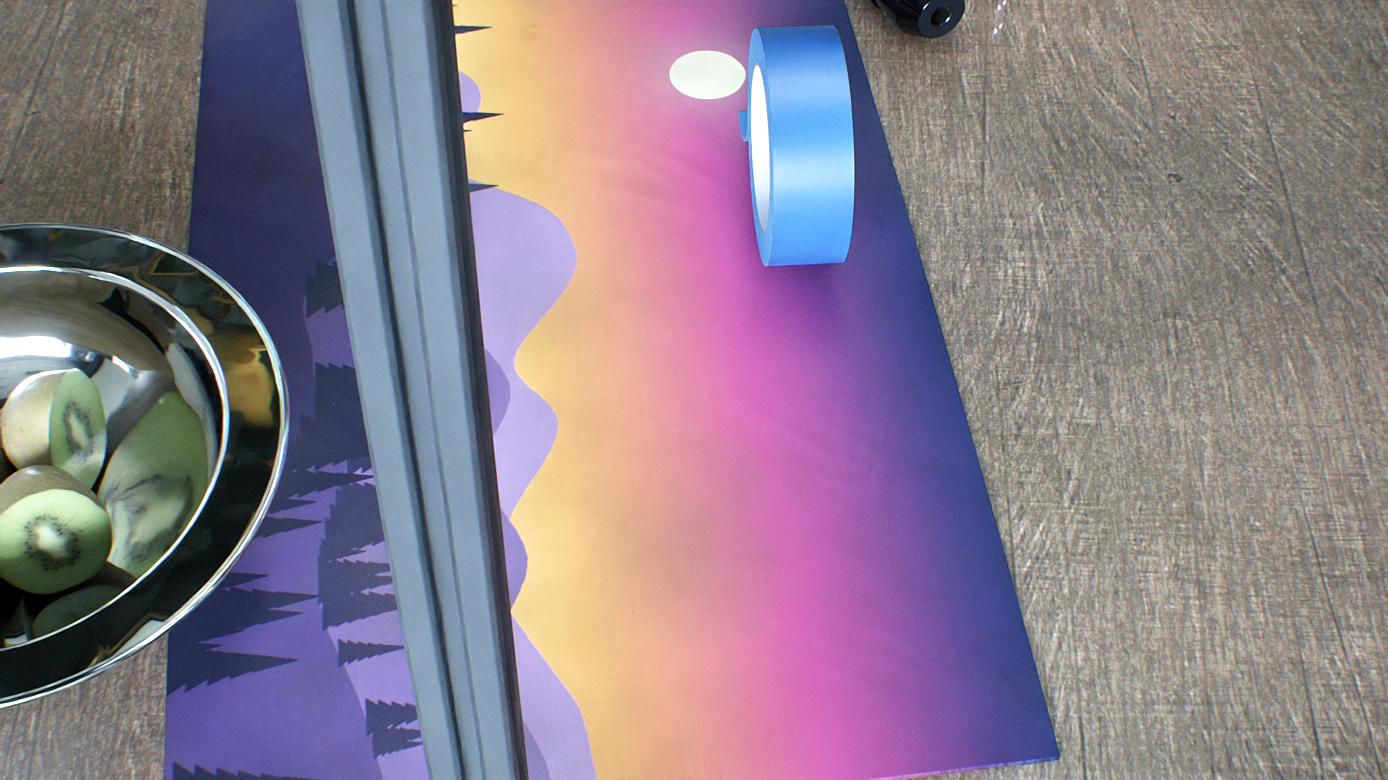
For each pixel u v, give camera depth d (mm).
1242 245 977
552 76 1048
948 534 852
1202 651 817
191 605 742
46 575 815
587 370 911
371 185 308
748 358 917
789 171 876
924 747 782
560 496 862
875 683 802
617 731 785
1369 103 1053
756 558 842
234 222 972
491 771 442
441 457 358
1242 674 809
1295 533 858
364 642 811
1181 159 1018
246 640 810
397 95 293
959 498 865
